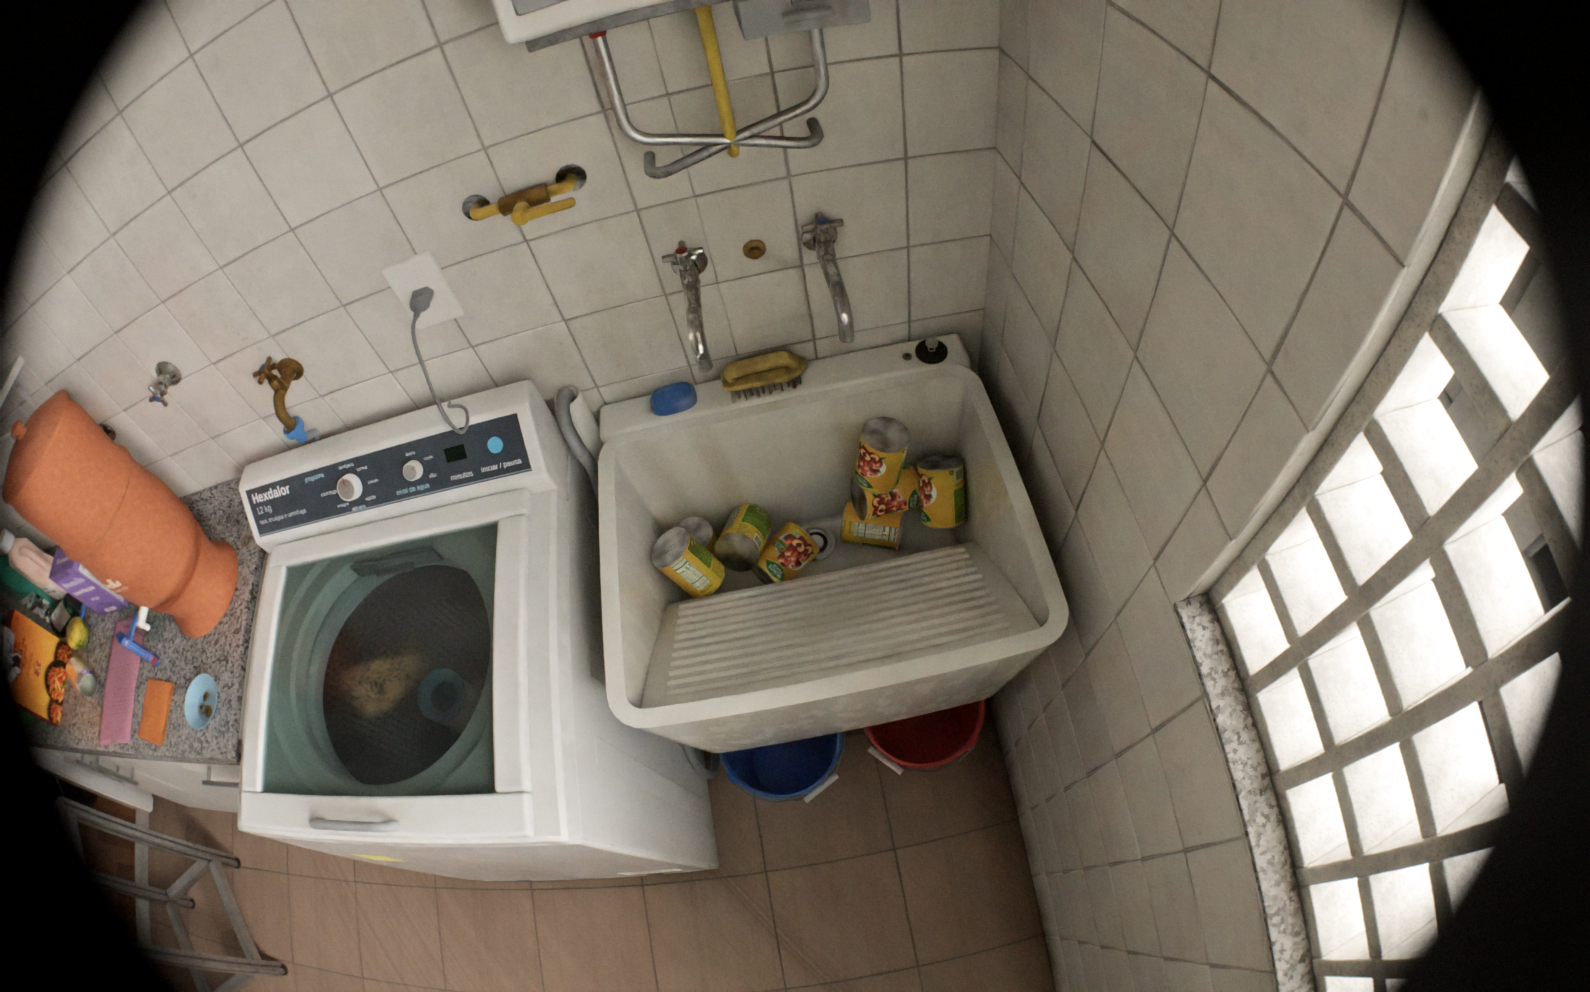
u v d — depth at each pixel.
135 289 0.709
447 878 1.523
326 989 1.315
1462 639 0.265
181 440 0.987
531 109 0.706
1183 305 0.515
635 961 1.382
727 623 1.058
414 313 0.851
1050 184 0.713
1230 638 0.573
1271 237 0.372
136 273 0.689
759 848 1.519
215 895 1.463
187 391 0.902
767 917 1.422
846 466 1.214
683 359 1.096
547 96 0.697
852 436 1.158
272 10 0.493
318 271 0.809
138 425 0.923
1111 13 0.461
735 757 1.514
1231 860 0.516
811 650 0.944
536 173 0.780
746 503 1.250
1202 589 0.599
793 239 0.937
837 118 0.787
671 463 1.146
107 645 1.014
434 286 0.874
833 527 1.307
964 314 1.103
